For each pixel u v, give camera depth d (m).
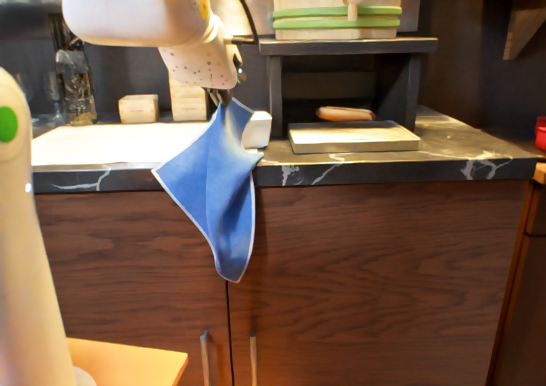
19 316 0.295
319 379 0.888
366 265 0.793
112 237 0.752
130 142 0.855
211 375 0.873
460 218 0.766
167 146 0.822
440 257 0.793
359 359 0.873
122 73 1.151
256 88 1.179
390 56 0.956
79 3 0.391
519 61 1.202
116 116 1.130
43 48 1.120
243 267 0.735
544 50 1.194
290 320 0.831
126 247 0.760
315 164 0.708
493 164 0.720
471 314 0.843
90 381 0.396
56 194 0.719
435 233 0.775
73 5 0.394
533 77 1.220
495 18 1.159
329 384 0.894
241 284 0.798
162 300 0.803
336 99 1.198
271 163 0.709
